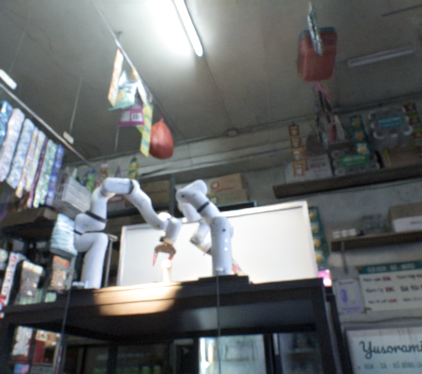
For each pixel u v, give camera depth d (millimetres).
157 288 1607
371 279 3194
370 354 2433
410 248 3225
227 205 3261
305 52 2389
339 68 3168
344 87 3375
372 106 3397
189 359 3155
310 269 2504
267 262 2613
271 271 2574
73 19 2691
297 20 2739
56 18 2681
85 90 3337
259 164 3990
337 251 3399
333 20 2746
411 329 2432
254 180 4026
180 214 4042
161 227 1972
